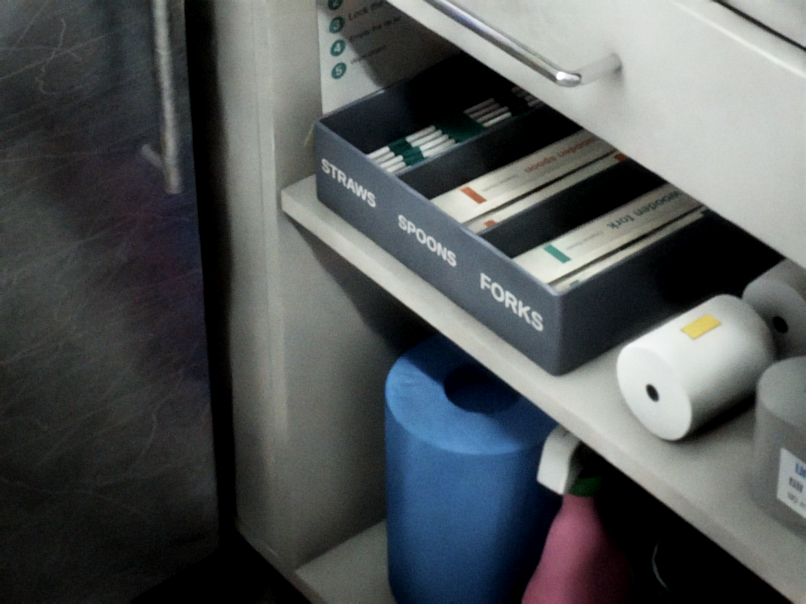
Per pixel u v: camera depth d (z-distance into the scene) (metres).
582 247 1.621
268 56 1.686
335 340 1.859
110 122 1.660
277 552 1.958
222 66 1.745
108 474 1.807
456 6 1.382
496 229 1.598
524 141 1.719
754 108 1.256
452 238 1.603
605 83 1.353
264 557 1.982
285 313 1.809
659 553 1.639
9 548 1.772
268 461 1.913
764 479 1.446
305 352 1.842
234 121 1.759
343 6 1.710
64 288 1.698
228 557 2.124
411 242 1.648
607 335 1.579
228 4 1.706
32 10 1.575
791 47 1.239
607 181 1.653
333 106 1.746
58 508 1.788
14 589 1.794
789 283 1.541
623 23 1.321
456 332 1.618
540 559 1.844
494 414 1.807
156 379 1.797
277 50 1.688
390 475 1.849
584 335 1.562
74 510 1.800
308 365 1.851
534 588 1.755
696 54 1.279
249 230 1.800
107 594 1.863
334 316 1.846
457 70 1.773
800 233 1.262
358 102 1.720
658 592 1.598
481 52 1.442
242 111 1.744
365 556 1.959
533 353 1.572
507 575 1.837
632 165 1.664
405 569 1.873
